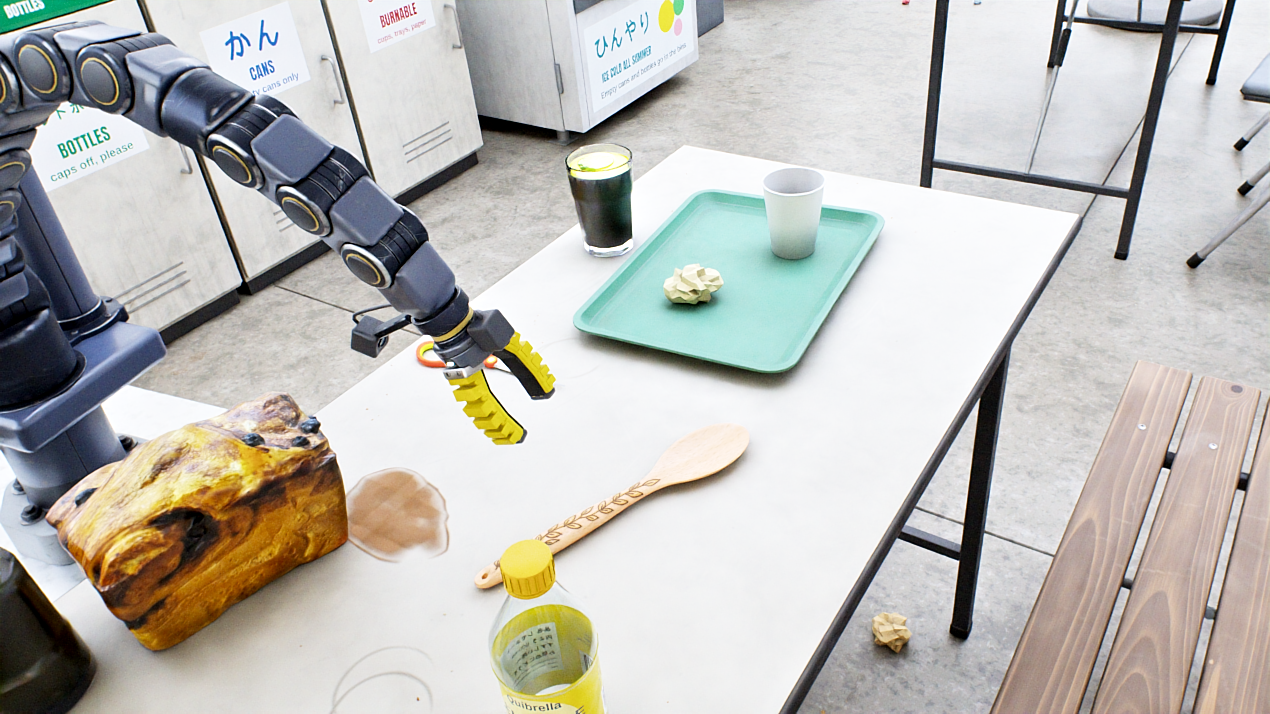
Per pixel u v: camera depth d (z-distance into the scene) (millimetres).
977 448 1380
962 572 1518
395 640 801
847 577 815
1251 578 1133
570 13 3047
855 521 865
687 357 1087
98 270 2288
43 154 2127
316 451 829
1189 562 1158
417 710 746
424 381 1091
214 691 776
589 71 3196
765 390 1027
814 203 1189
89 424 1058
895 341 1080
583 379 1069
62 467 1048
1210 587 1130
